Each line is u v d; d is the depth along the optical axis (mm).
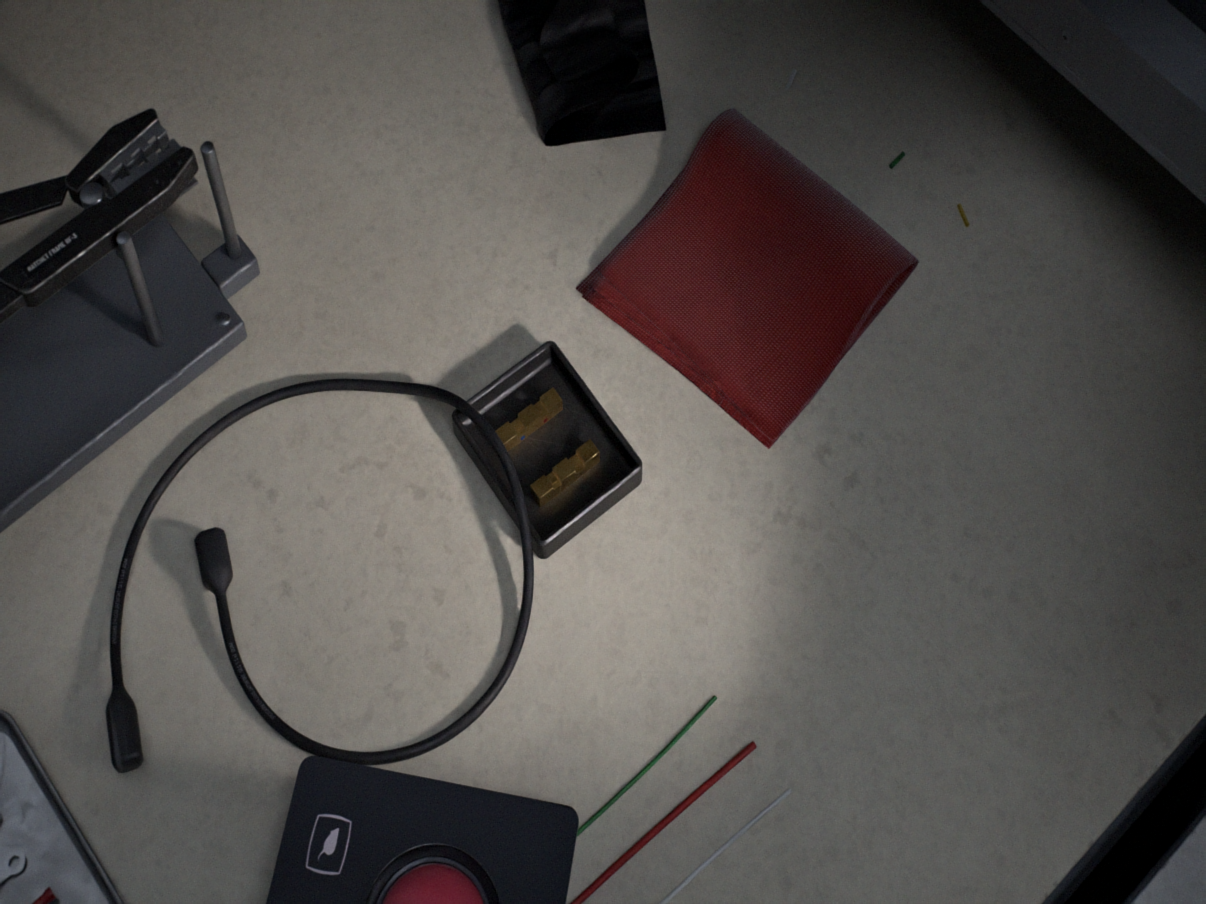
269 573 832
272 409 874
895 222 923
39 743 793
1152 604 819
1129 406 869
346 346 891
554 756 787
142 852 769
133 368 872
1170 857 763
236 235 893
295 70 977
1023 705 796
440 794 732
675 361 882
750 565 830
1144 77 818
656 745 789
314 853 720
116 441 866
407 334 894
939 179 936
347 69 977
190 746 791
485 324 896
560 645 812
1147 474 851
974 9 992
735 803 776
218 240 923
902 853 764
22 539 842
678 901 756
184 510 848
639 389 877
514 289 906
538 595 824
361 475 856
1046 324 892
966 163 941
